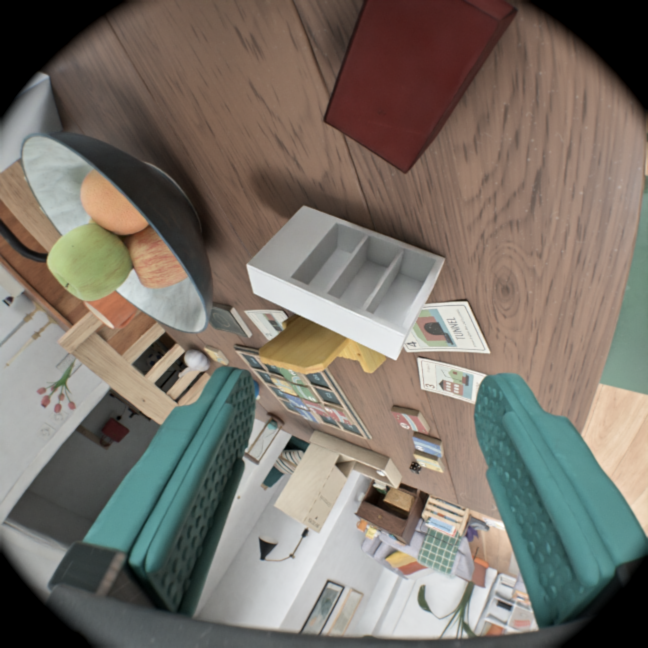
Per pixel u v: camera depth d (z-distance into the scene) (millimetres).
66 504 3630
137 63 245
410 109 137
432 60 118
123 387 881
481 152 181
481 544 4077
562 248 197
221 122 256
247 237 357
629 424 1253
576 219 179
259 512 3596
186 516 68
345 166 234
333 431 743
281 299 255
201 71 227
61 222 398
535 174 174
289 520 3463
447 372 357
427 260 257
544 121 152
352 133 159
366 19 116
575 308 222
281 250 251
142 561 56
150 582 58
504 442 96
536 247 206
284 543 3310
